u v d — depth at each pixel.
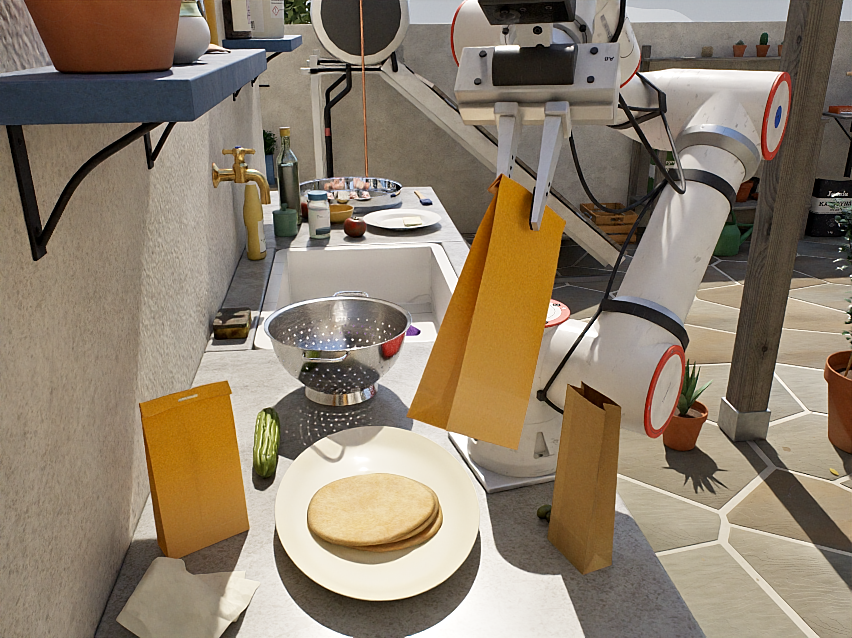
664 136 1.072
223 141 1.805
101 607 0.795
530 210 0.578
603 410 0.770
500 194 0.567
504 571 0.845
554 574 0.840
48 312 0.690
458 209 5.494
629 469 2.622
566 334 0.936
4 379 0.595
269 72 5.005
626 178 5.548
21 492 0.616
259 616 0.784
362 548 0.867
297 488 0.969
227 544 0.892
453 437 1.102
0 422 0.585
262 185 1.651
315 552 0.859
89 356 0.794
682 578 2.108
